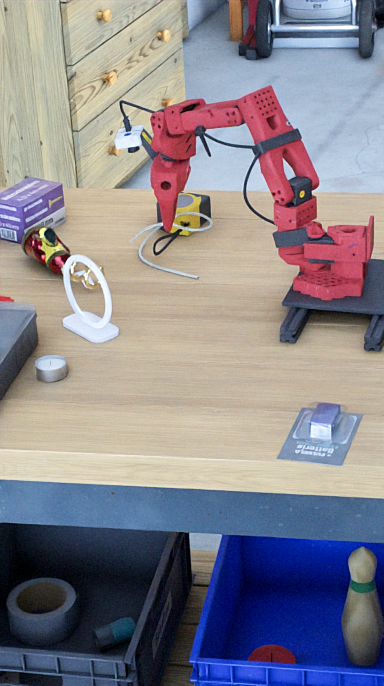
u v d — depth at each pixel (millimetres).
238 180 4434
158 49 4414
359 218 2199
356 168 4466
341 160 4528
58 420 1742
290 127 1928
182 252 2129
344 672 1988
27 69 3954
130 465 1674
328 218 2205
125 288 2037
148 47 4345
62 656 2047
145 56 4332
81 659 2043
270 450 1661
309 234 1928
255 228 2188
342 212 2221
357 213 2215
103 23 4045
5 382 1798
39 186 2212
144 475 1677
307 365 1825
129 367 1843
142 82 4335
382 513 1701
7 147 4085
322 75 5229
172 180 2046
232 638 2313
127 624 2303
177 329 1924
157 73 4429
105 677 2051
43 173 4081
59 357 1846
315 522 1722
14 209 2160
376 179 4383
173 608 2323
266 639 2307
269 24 5390
